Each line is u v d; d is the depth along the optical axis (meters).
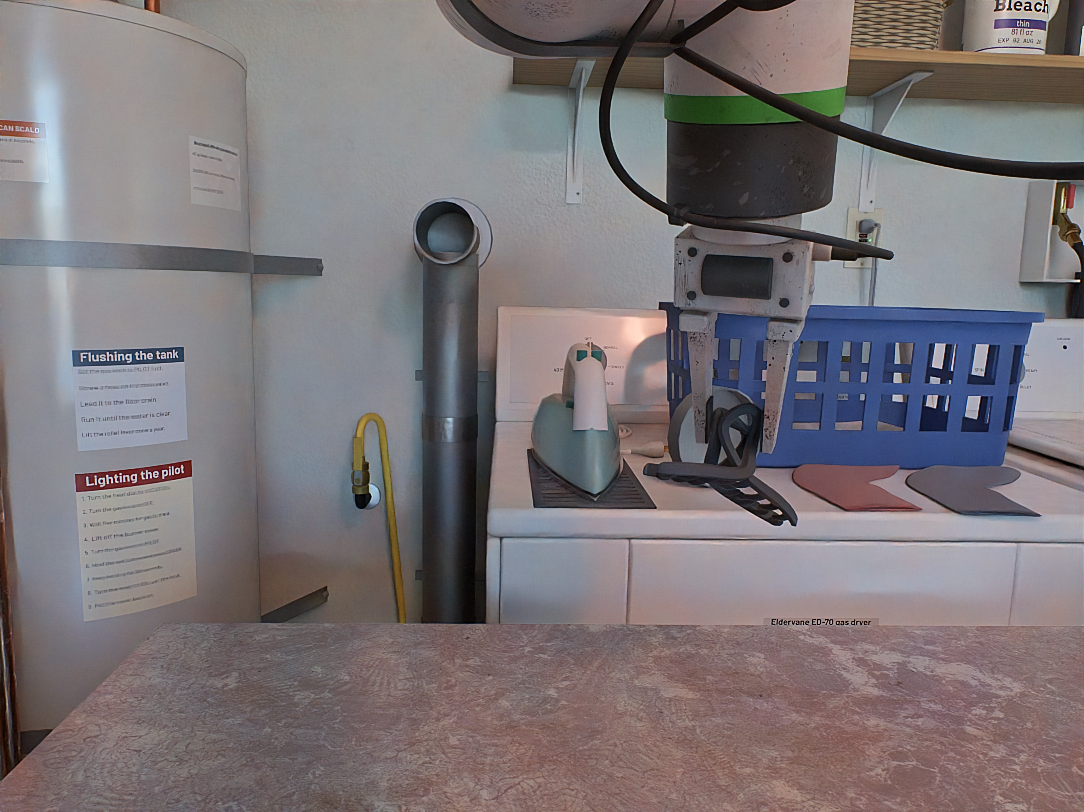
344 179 1.530
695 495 0.888
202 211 1.149
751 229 0.466
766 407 0.555
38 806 0.444
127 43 1.038
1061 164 0.262
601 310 1.392
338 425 1.597
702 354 0.557
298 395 1.585
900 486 0.953
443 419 1.495
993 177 1.582
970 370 1.164
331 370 1.581
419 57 1.504
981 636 0.696
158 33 1.066
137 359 1.091
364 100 1.511
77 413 1.058
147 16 1.051
